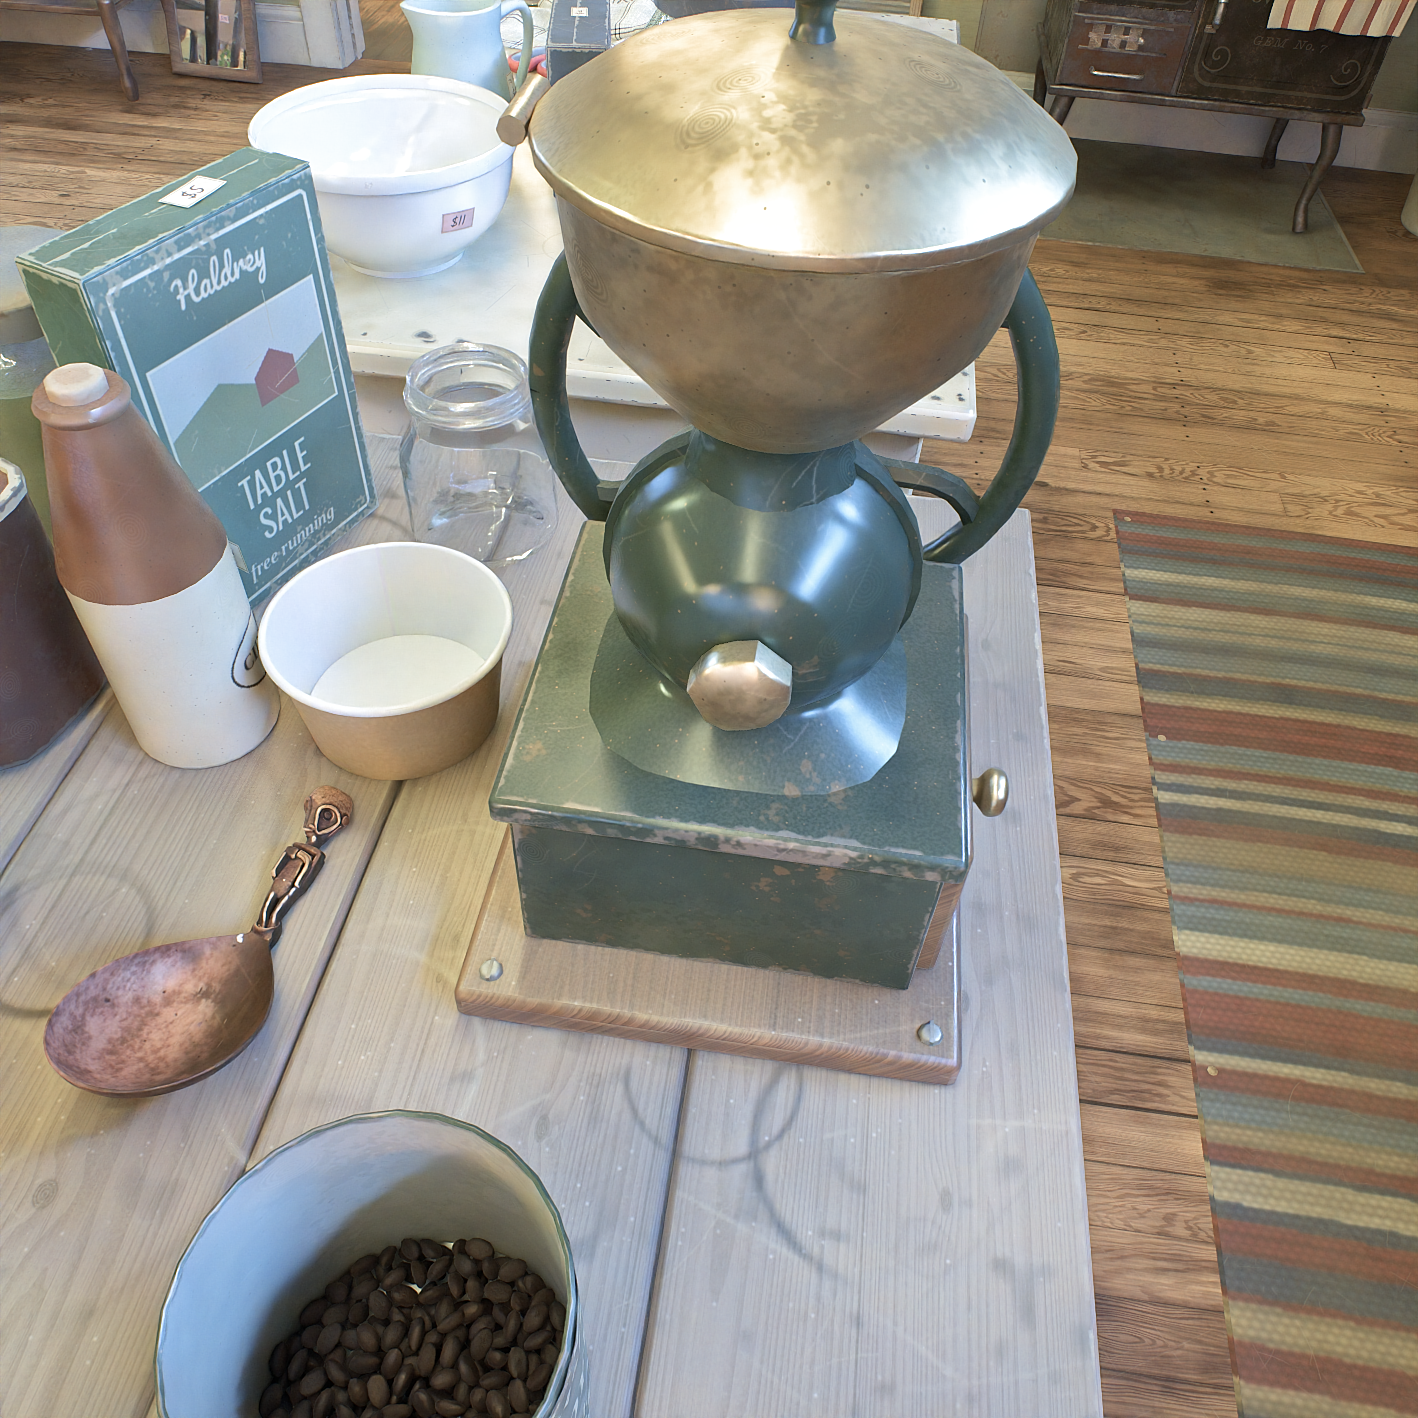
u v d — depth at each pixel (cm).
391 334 85.3
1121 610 182.5
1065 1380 38.4
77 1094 43.6
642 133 26.6
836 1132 43.9
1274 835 152.7
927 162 26.0
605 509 51.7
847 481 36.4
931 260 25.8
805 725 41.3
